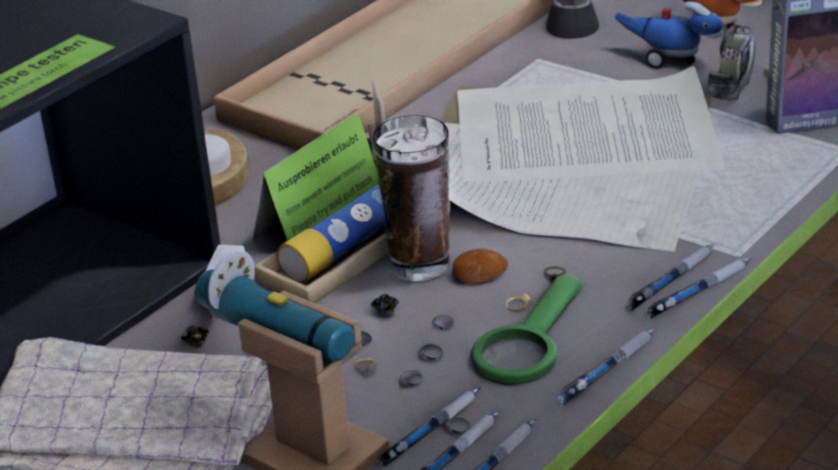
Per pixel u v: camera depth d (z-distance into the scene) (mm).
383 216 1823
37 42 1646
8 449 1549
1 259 1835
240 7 2134
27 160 1862
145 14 1682
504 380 1621
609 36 2200
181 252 1824
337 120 2046
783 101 1948
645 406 2760
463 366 1651
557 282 1731
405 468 1534
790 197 1859
